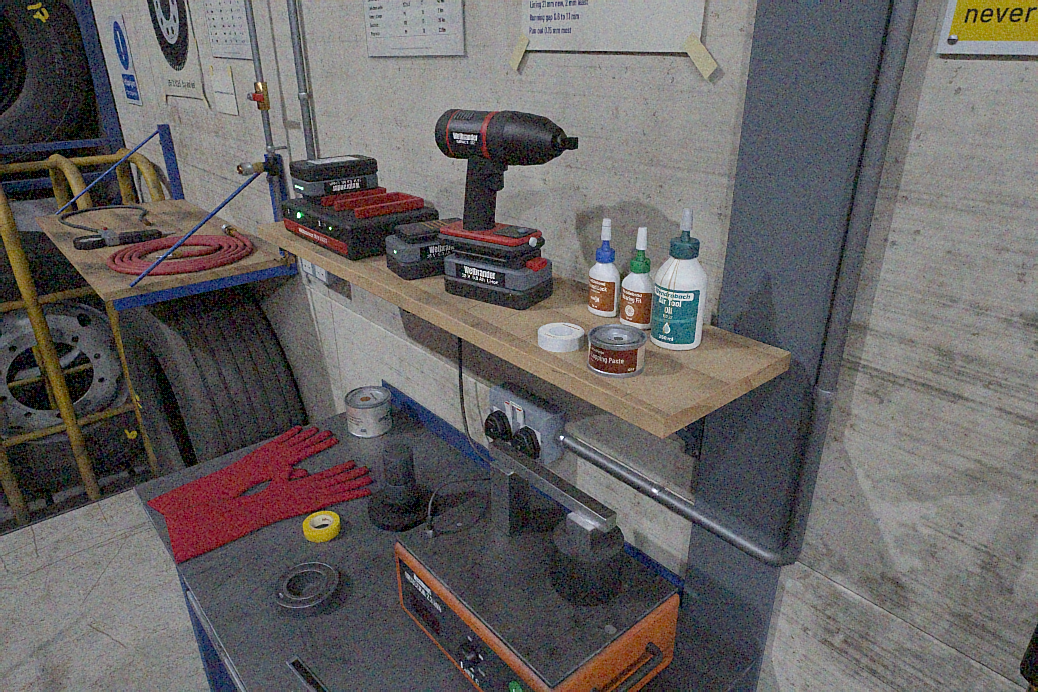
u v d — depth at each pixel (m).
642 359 0.685
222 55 1.799
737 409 0.825
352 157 1.184
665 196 0.834
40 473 2.692
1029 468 0.610
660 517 1.003
